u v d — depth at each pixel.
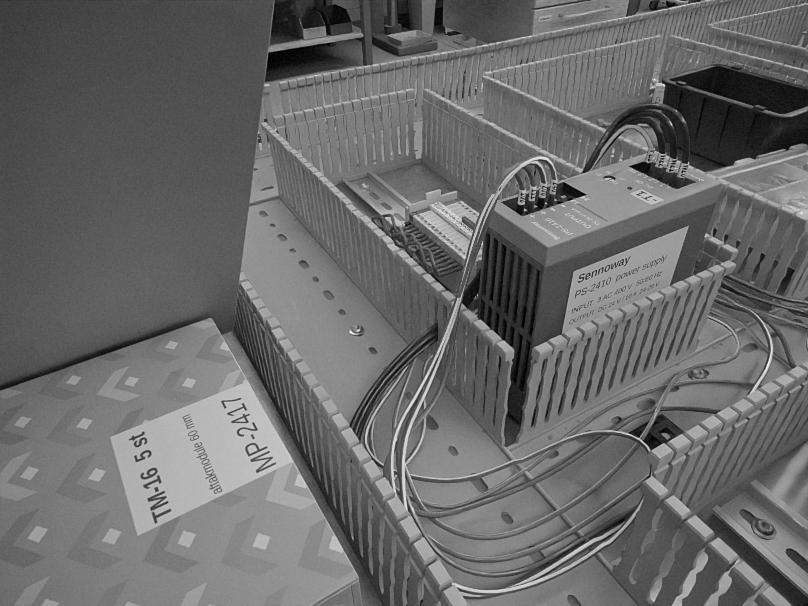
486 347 0.317
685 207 0.320
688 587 0.280
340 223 0.452
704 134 0.635
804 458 0.337
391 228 0.448
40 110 0.126
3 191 0.144
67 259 0.187
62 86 0.123
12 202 0.149
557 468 0.319
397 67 0.685
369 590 0.281
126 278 0.218
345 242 0.457
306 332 0.426
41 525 0.205
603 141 0.341
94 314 0.234
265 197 0.589
